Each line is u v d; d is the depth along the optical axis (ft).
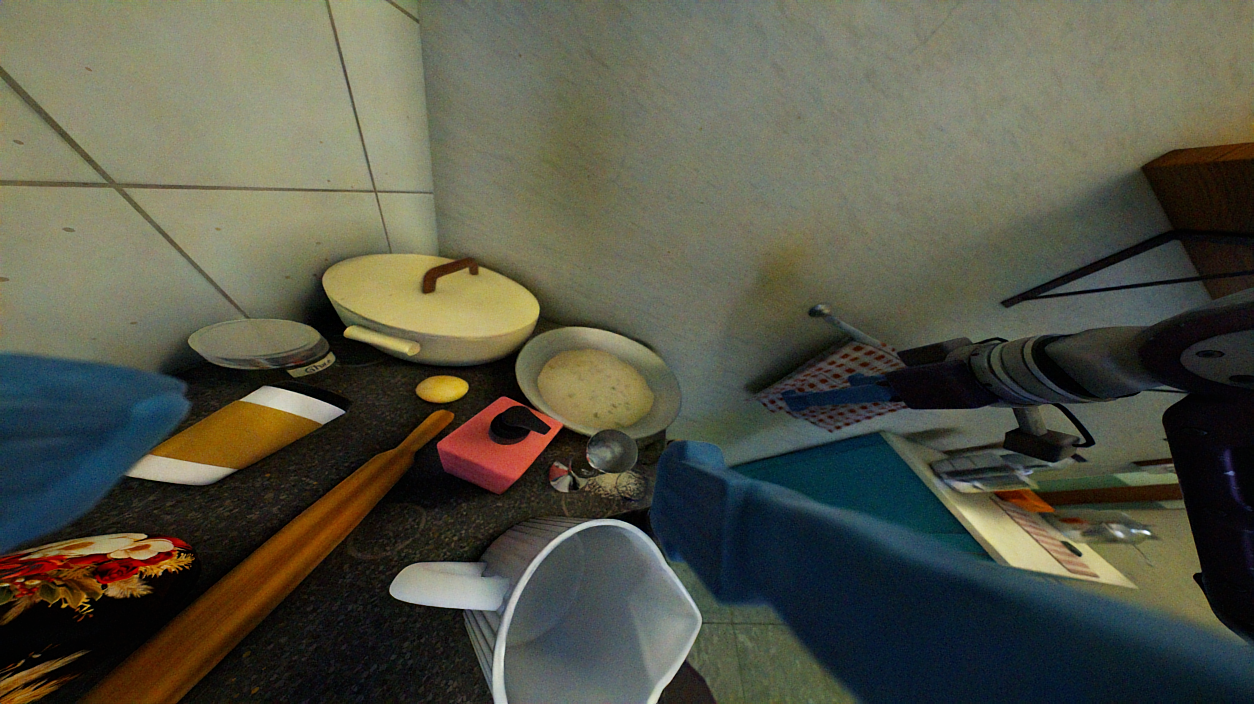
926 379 0.632
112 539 0.455
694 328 1.838
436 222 1.373
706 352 2.041
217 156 0.623
